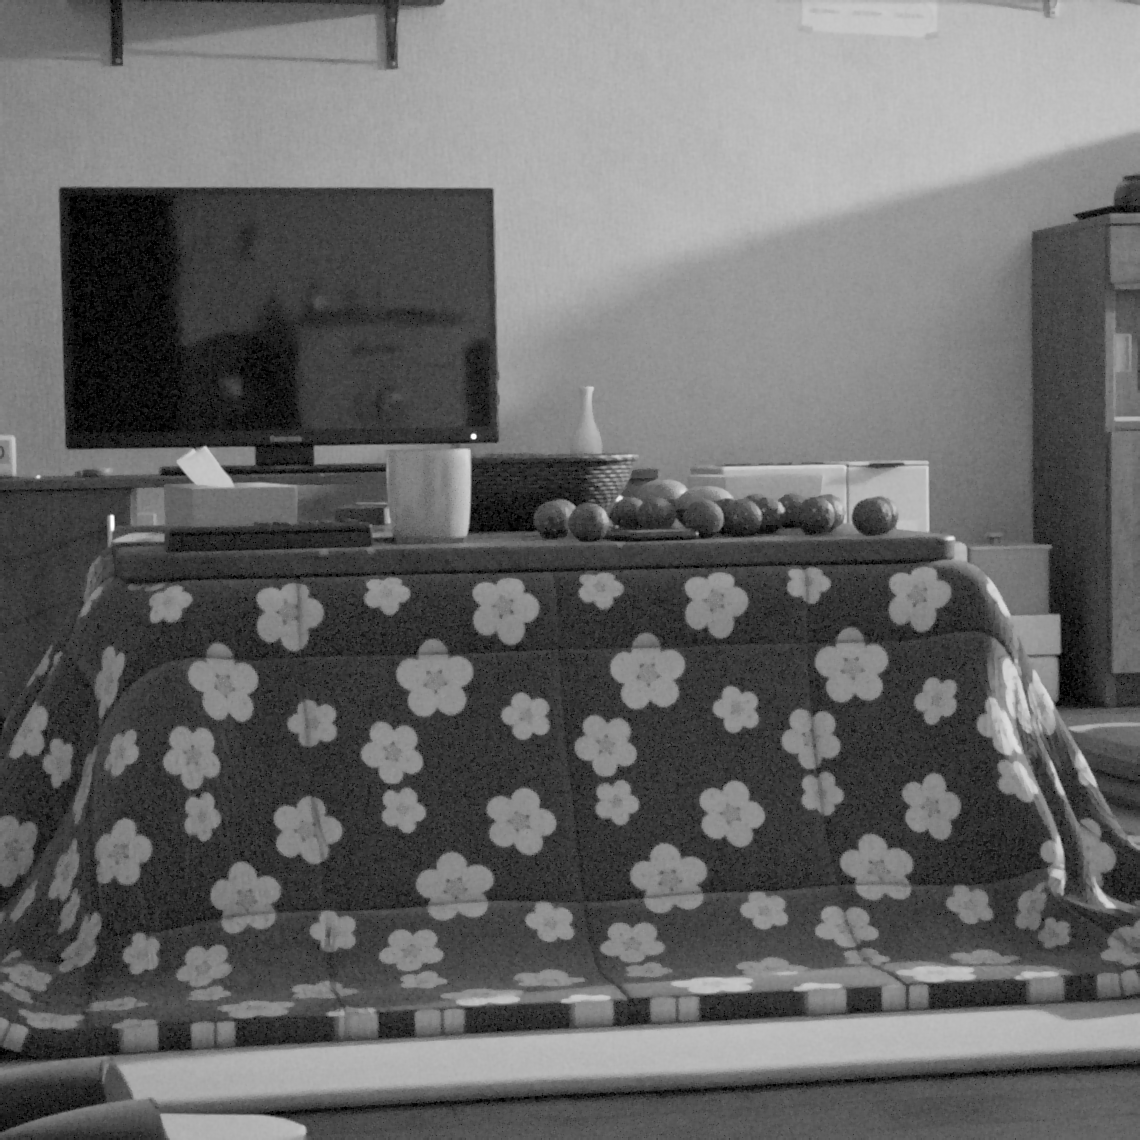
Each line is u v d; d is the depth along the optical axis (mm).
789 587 2501
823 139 4859
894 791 2470
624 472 2865
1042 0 4920
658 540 2526
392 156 4723
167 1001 2216
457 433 4529
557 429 4797
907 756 2483
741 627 2488
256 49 4672
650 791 2432
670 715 2458
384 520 3101
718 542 2509
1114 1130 1857
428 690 2432
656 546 2498
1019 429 4950
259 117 4679
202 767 2353
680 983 2232
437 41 4727
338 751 2394
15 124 4606
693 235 4825
